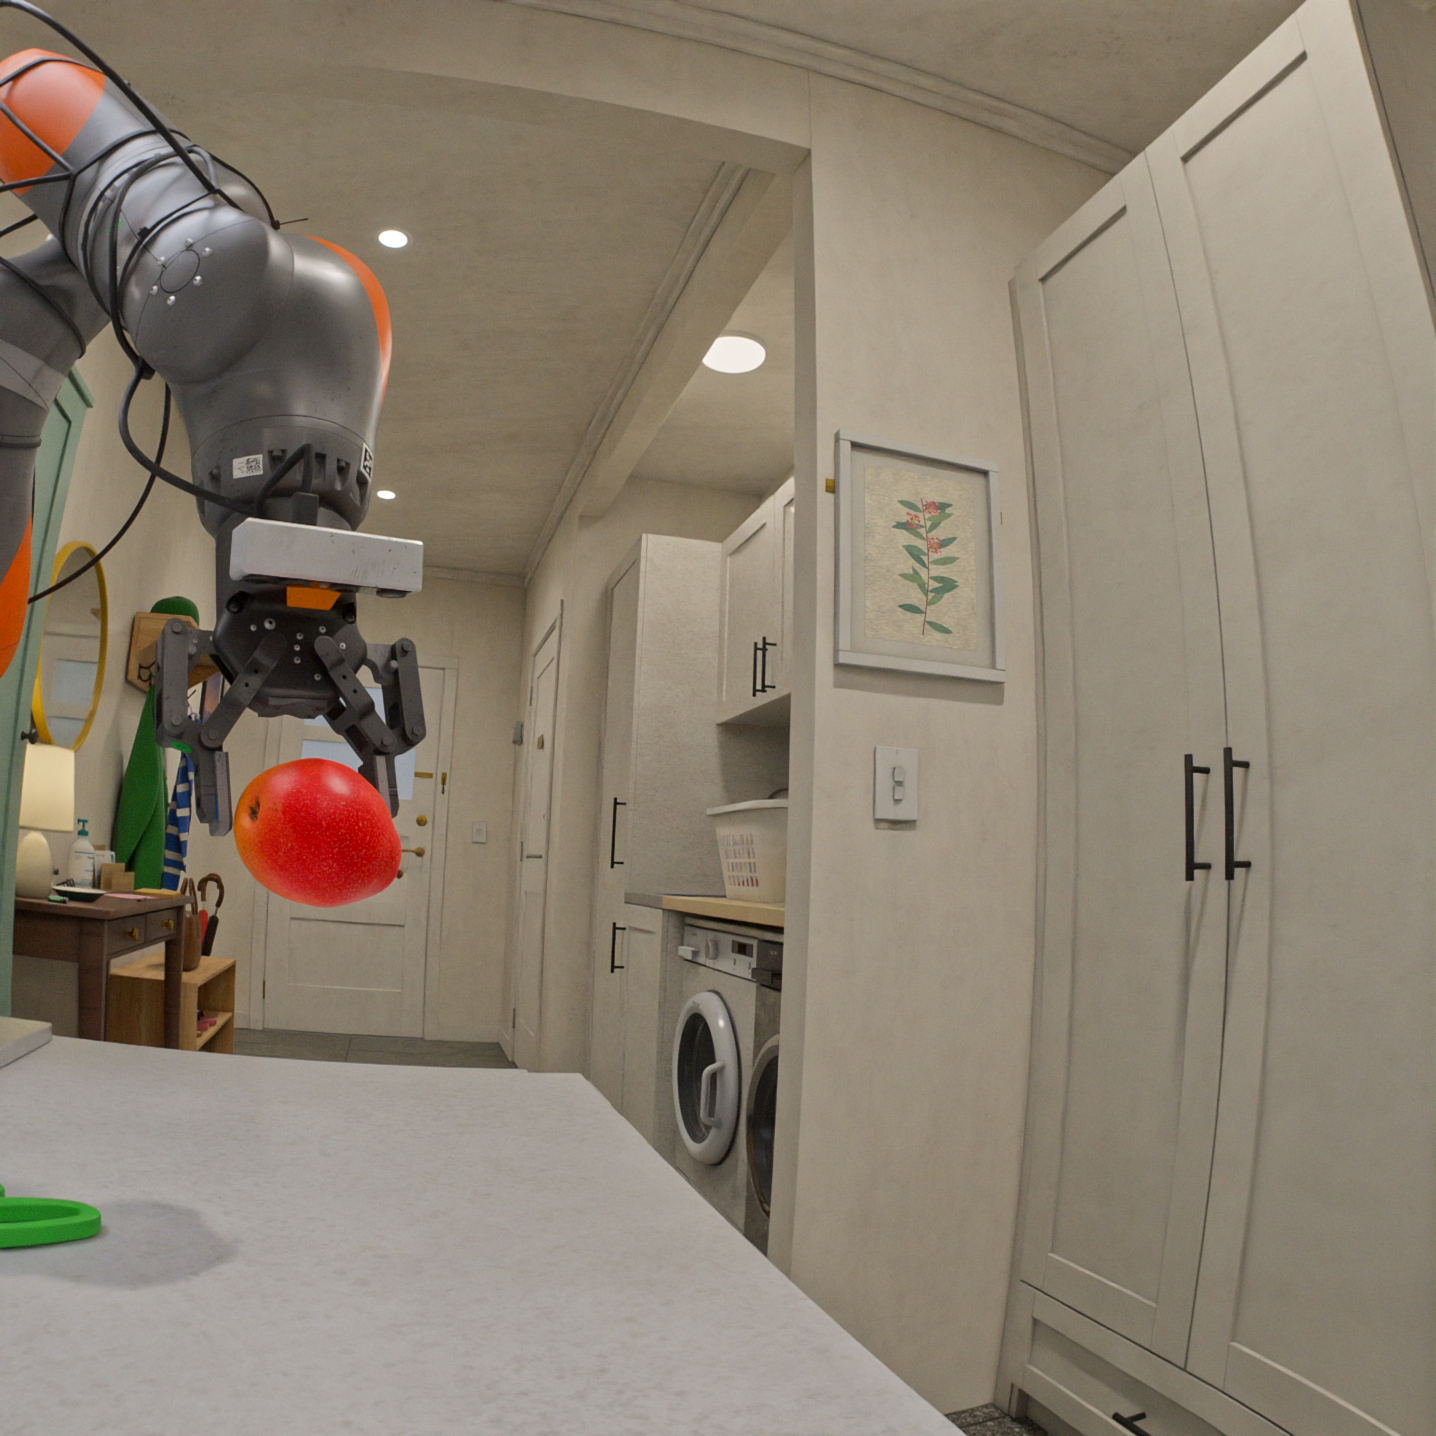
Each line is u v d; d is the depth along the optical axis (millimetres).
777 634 2920
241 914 4888
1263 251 1123
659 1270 445
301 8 1471
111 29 1366
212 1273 378
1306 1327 888
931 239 1750
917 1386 1398
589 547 3993
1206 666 1229
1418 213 899
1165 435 1326
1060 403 1599
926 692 1585
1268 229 1111
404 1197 527
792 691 1621
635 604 3464
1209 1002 1150
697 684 3431
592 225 2402
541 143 2077
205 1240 415
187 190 511
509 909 5151
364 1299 378
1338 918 974
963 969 1530
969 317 1742
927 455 1632
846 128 1745
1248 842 1125
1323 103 990
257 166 2103
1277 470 1119
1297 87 1036
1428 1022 829
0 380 648
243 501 482
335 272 505
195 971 3263
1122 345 1434
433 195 2267
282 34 1453
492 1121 727
